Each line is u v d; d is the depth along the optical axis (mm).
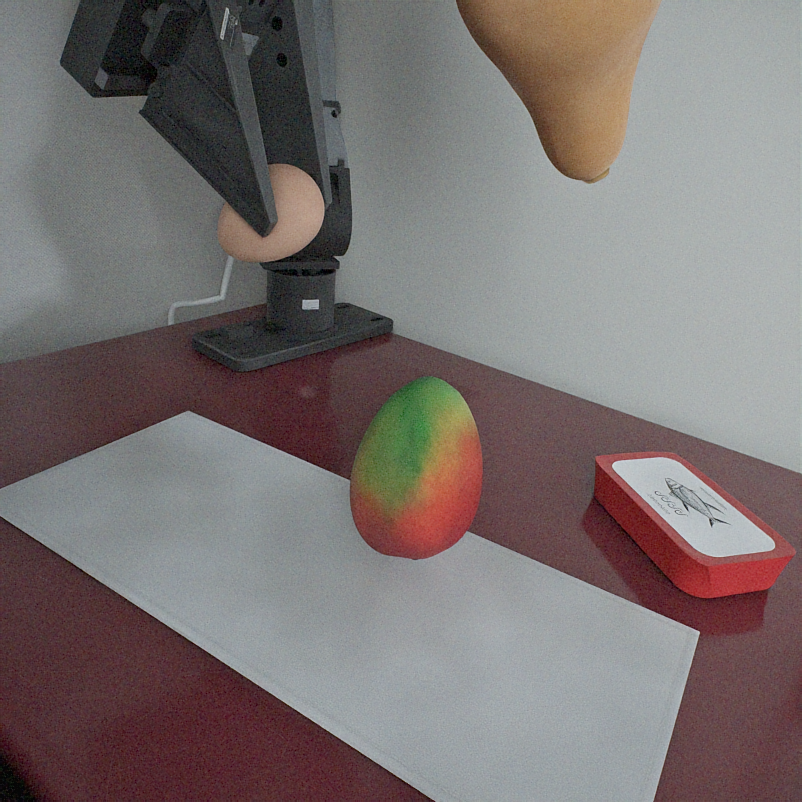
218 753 227
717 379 570
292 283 555
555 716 251
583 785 226
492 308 686
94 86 274
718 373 568
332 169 518
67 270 627
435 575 319
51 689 244
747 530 342
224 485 372
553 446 459
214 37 269
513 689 261
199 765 223
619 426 499
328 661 265
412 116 677
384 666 265
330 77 515
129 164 642
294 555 322
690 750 246
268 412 465
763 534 339
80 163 604
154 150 658
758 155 503
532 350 672
